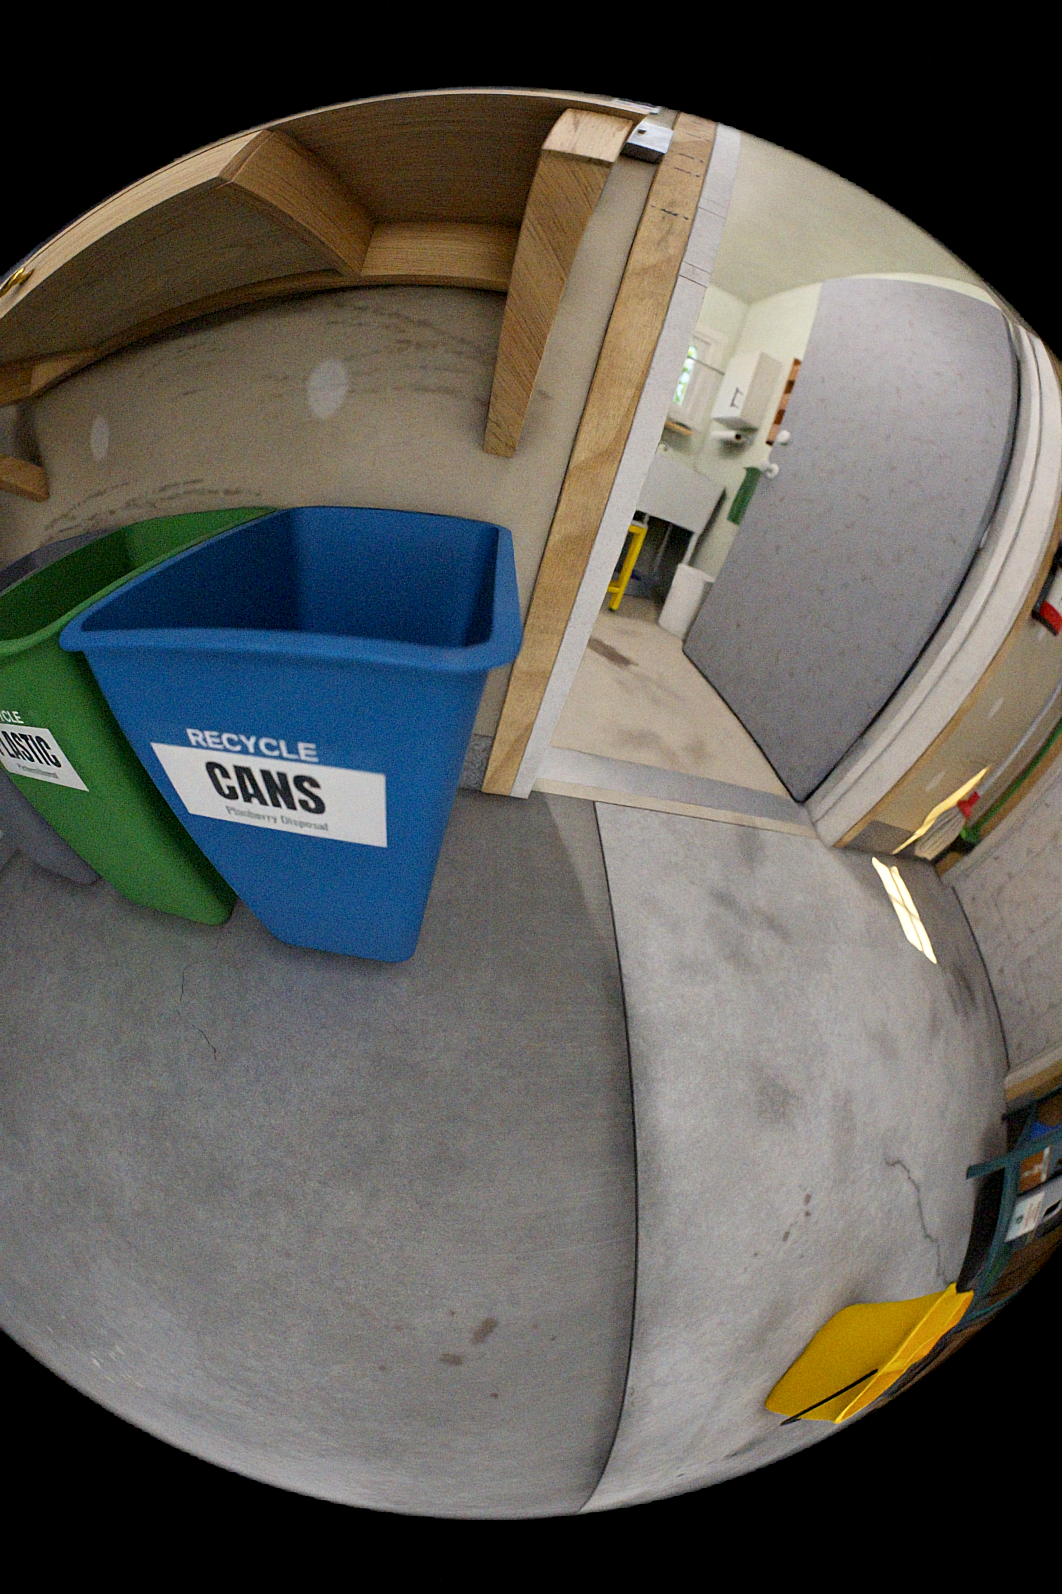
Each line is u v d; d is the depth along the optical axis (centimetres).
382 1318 19.2
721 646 137.5
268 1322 14.0
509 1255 28.7
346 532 41.5
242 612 34.2
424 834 27.9
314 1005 47.5
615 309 19.4
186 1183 25.4
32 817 32.3
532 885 68.0
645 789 90.9
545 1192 35.6
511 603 22.1
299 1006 46.9
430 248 12.4
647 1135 42.1
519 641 18.5
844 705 84.1
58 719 18.3
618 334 22.0
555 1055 49.3
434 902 62.3
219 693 17.8
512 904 64.8
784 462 85.4
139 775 28.1
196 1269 16.5
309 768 22.2
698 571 170.0
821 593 86.7
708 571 177.8
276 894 37.6
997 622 34.3
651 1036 52.9
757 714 120.2
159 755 21.3
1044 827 52.2
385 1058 45.1
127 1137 26.0
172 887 40.0
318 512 39.1
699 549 185.4
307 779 23.0
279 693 18.0
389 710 19.0
